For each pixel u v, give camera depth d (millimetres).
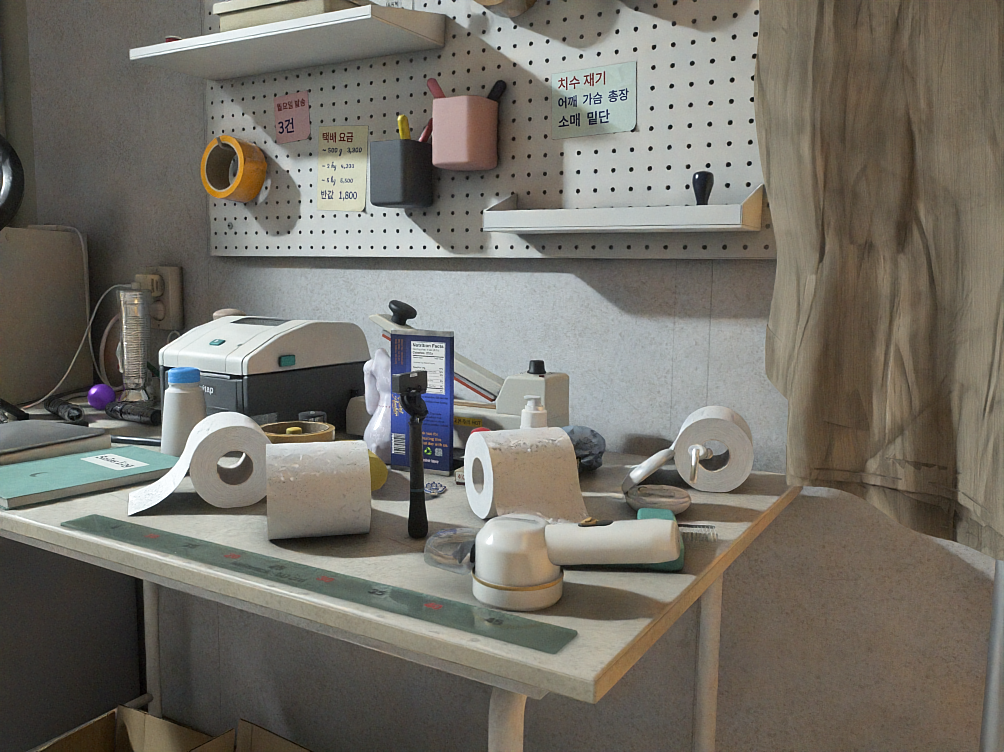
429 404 991
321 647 1488
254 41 1198
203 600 1638
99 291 1709
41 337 1520
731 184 1029
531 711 1276
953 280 594
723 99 1024
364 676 1443
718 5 1016
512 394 1075
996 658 652
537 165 1160
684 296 1093
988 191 569
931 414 609
